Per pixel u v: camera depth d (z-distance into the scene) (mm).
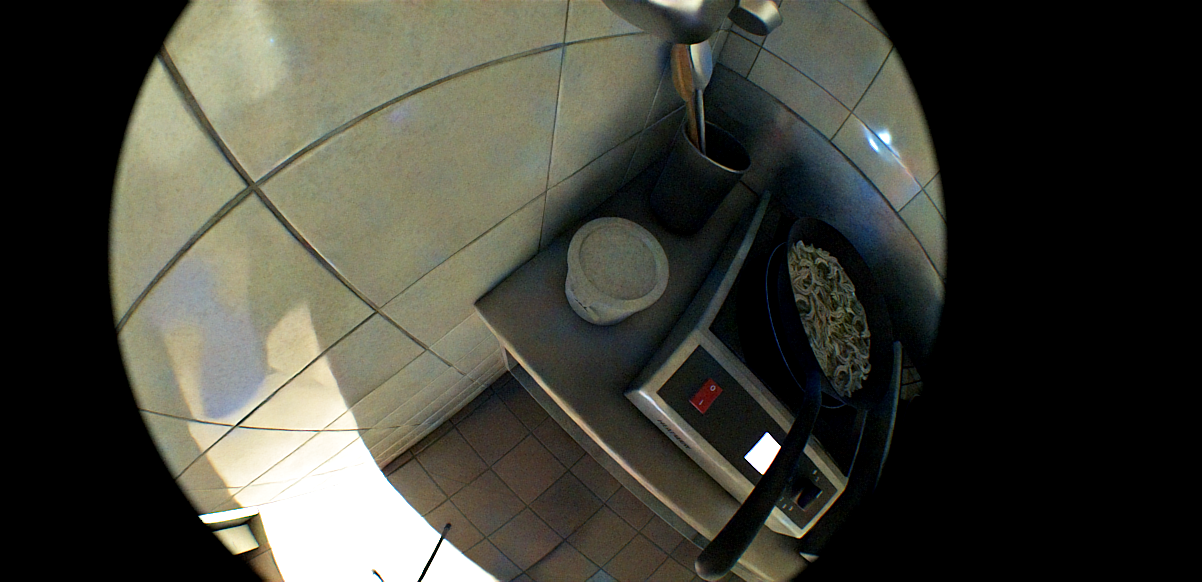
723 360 224
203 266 81
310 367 190
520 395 994
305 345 171
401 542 644
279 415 188
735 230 398
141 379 56
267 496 264
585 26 160
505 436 909
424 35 101
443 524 708
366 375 272
